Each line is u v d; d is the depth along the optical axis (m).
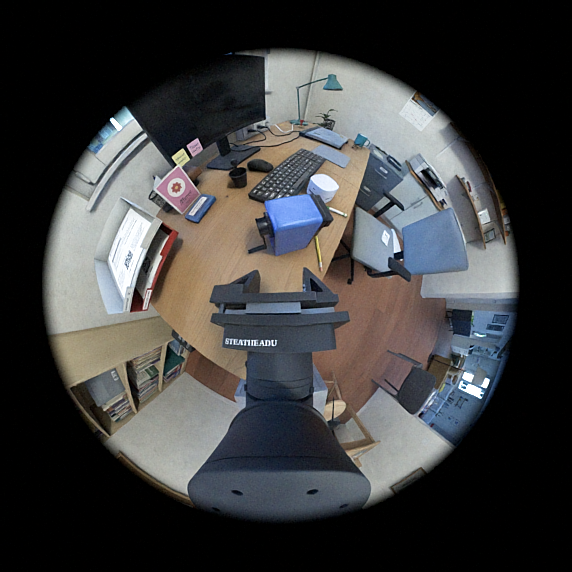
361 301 1.054
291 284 0.283
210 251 0.278
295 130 0.338
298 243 0.239
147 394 0.322
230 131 0.176
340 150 0.337
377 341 1.044
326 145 0.334
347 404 0.958
